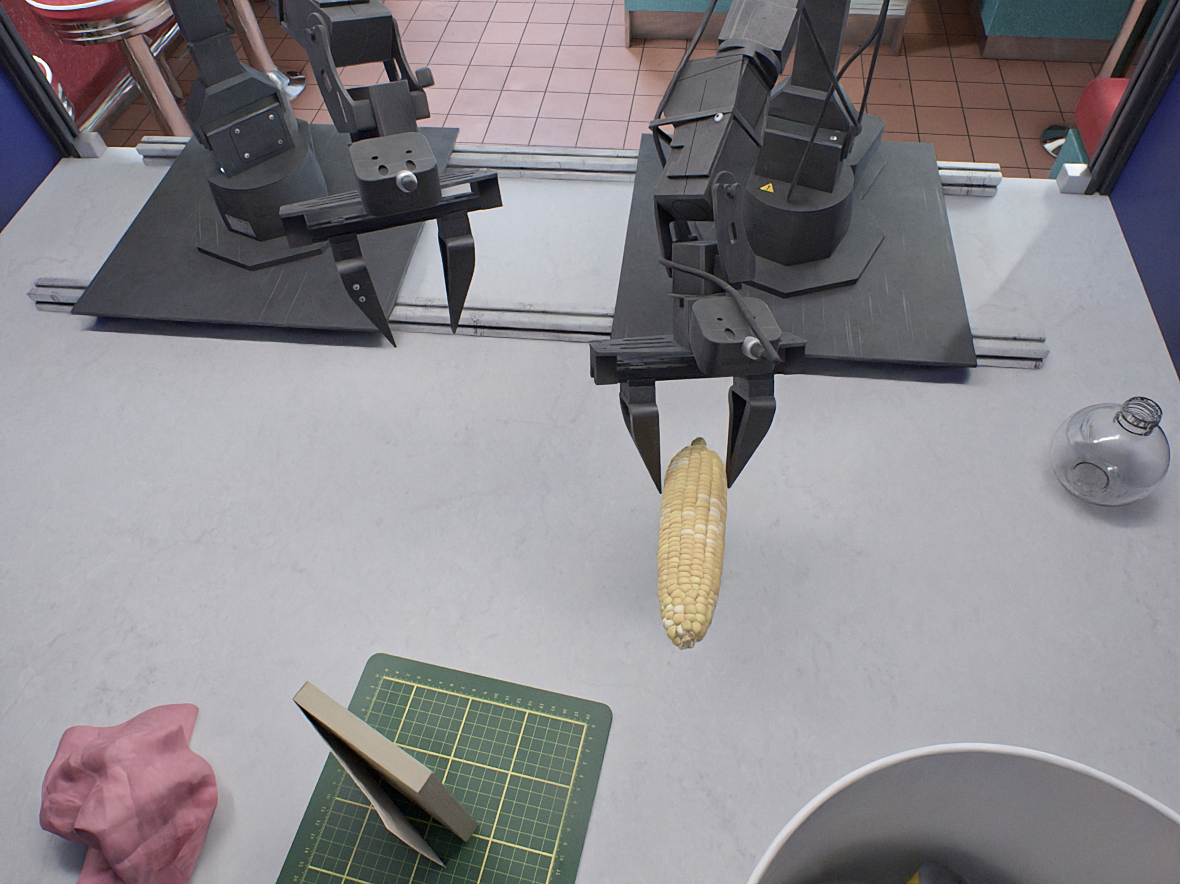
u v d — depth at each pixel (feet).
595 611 2.400
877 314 2.889
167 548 2.592
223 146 3.006
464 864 2.010
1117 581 2.379
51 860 2.061
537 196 3.555
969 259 3.203
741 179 1.805
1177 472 2.588
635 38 9.702
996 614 2.337
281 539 2.593
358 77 9.472
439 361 3.011
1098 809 1.234
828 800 1.243
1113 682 2.206
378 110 1.712
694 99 1.832
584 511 2.604
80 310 3.091
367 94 1.708
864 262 3.007
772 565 2.462
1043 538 2.473
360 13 1.695
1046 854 1.419
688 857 2.004
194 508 2.677
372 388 2.948
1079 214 3.332
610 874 1.990
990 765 1.256
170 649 2.388
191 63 9.851
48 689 2.331
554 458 2.730
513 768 2.141
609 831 2.047
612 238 3.370
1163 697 2.176
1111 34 8.595
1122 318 2.985
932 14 9.738
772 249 2.990
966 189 3.403
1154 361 2.859
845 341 2.821
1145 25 7.020
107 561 2.573
